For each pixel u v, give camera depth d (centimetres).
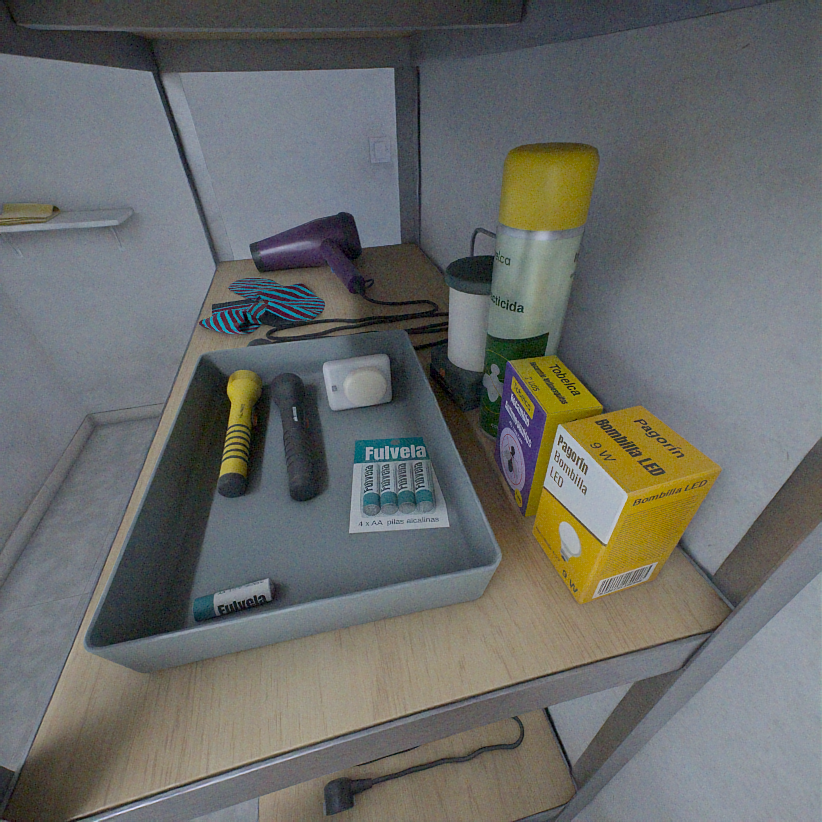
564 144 29.0
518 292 31.9
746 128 23.4
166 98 72.8
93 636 23.4
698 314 28.0
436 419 38.4
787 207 22.1
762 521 25.4
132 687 25.6
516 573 30.5
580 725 55.9
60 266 172.2
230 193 169.9
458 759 60.8
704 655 27.9
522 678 25.2
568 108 37.5
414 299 70.3
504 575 30.4
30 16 33.9
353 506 35.1
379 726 23.6
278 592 29.5
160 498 32.7
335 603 24.3
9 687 122.8
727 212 25.1
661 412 32.5
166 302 189.0
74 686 25.8
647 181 30.3
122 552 27.2
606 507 23.4
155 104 149.8
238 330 60.6
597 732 51.7
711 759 34.1
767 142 22.5
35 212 152.9
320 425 44.0
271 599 28.6
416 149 83.2
